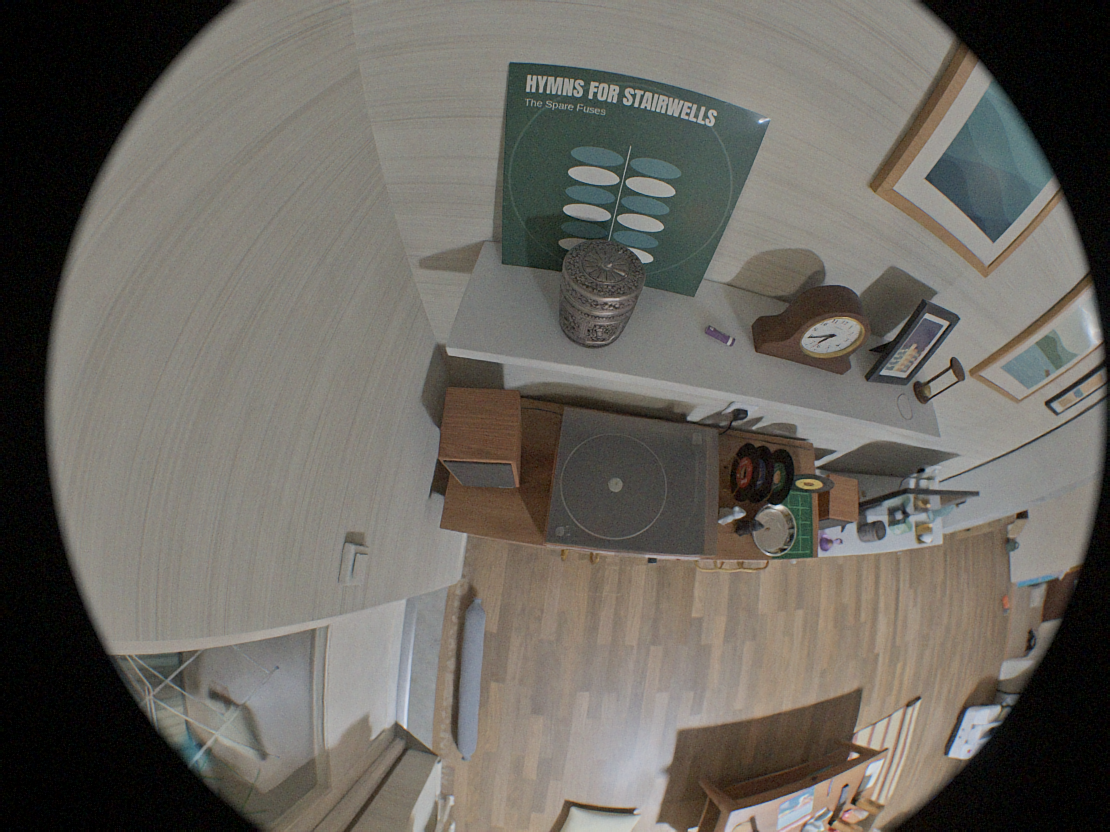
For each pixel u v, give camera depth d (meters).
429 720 1.214
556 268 0.558
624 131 0.365
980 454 1.129
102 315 0.091
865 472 1.504
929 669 1.399
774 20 0.197
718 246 0.530
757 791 1.024
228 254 0.216
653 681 1.417
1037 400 0.611
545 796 1.096
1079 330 0.272
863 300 0.552
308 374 0.395
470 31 0.256
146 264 0.124
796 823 0.710
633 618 1.541
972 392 0.708
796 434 1.166
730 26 0.221
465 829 0.930
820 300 0.445
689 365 0.522
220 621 0.215
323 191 0.328
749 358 0.543
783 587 1.652
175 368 0.180
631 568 1.637
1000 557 1.809
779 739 1.271
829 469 1.499
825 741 1.240
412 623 1.404
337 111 0.285
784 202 0.425
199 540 0.208
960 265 0.387
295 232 0.305
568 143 0.386
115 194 0.069
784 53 0.231
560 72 0.306
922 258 0.416
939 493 0.947
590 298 0.407
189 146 0.120
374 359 0.580
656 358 0.520
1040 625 1.386
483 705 1.291
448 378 1.061
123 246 0.095
